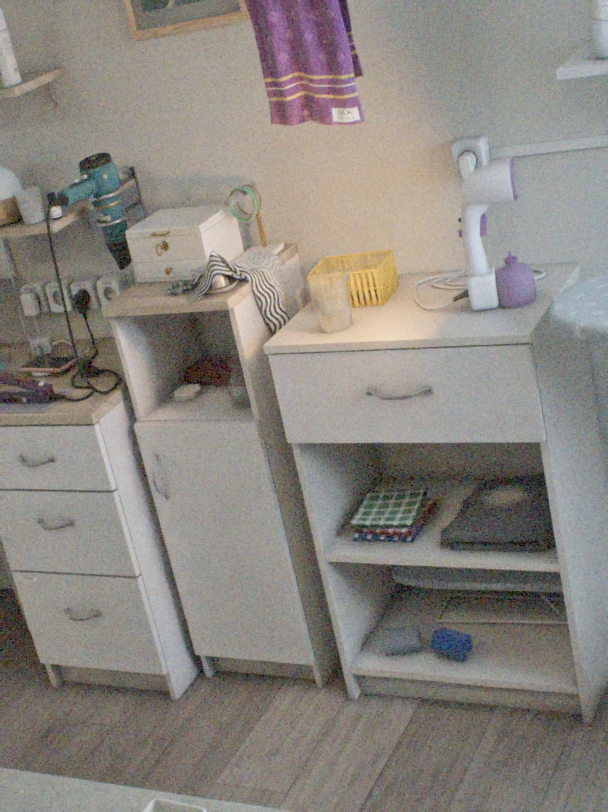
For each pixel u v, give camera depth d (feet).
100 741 10.789
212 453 10.166
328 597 10.183
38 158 11.255
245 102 10.164
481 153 9.330
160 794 4.908
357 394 9.242
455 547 9.620
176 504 10.542
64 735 10.984
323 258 10.055
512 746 9.550
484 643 10.257
